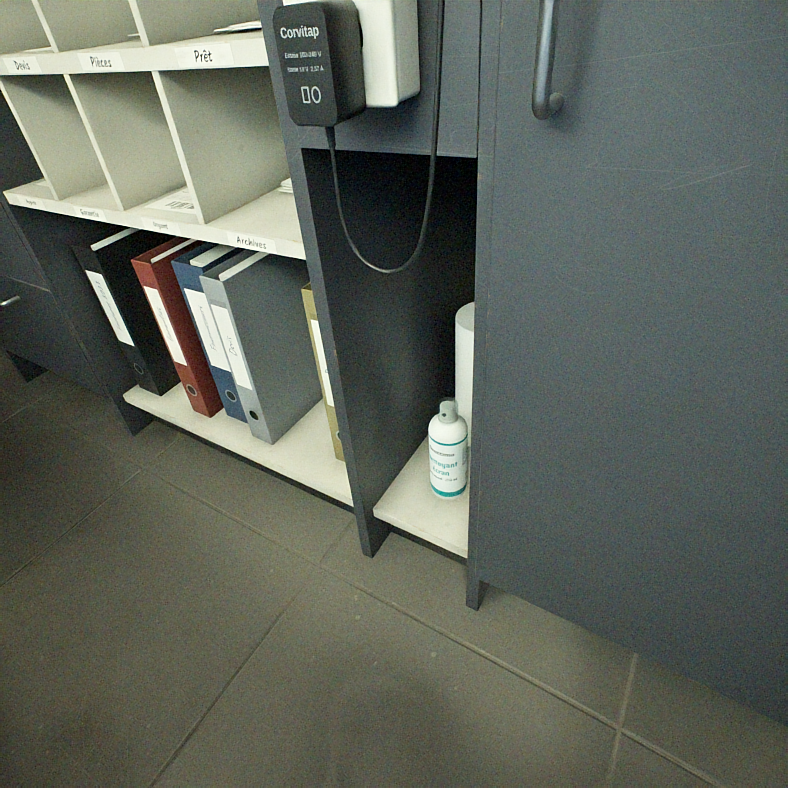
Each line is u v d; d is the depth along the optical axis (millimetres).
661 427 403
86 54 517
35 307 988
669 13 264
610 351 390
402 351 710
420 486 793
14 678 730
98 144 598
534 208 358
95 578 845
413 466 826
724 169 288
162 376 1034
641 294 352
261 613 767
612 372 399
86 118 580
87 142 729
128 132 624
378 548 830
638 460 433
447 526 730
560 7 286
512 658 680
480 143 354
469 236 800
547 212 355
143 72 620
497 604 740
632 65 284
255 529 890
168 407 1015
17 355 1293
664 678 644
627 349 381
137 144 637
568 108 312
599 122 307
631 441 426
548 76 280
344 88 313
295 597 782
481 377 476
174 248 851
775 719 525
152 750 640
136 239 906
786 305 310
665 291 343
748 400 354
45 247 863
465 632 714
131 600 806
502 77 322
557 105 304
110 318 961
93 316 967
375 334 634
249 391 834
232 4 529
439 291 760
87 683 713
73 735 664
